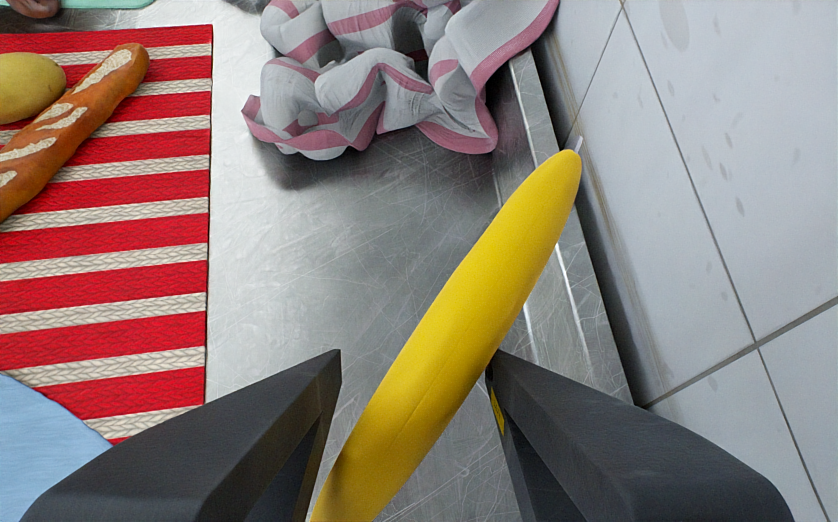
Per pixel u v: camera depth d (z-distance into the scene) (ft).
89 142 1.620
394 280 1.500
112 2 1.861
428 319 0.401
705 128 0.870
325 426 0.424
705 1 0.837
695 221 0.922
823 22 0.637
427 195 1.619
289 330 1.428
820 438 0.706
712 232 0.886
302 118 1.596
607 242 1.266
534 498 0.362
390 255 1.531
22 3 1.833
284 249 1.523
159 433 0.286
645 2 1.004
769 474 0.810
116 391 1.331
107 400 1.321
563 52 1.410
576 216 1.231
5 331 1.378
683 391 1.018
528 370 0.398
